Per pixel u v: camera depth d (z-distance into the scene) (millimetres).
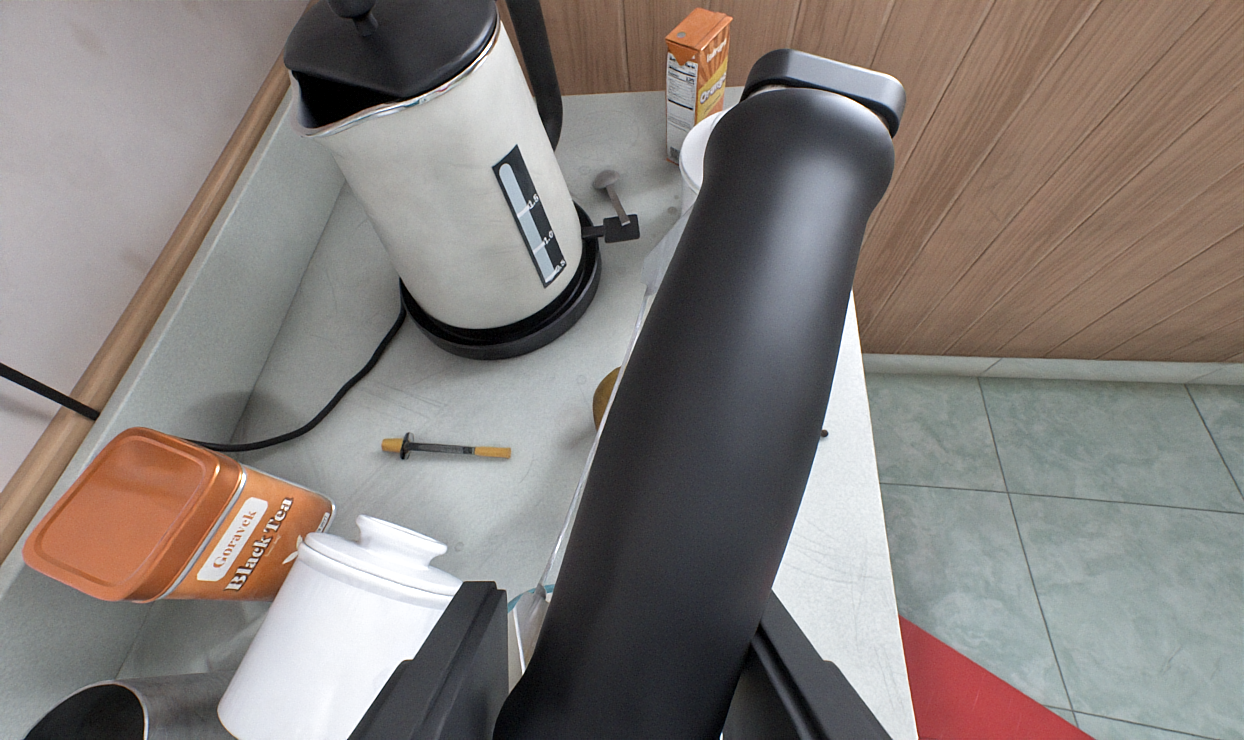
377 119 256
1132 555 1067
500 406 406
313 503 361
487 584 84
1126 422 1181
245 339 435
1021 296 982
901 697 289
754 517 64
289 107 475
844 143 75
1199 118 659
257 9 474
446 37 255
